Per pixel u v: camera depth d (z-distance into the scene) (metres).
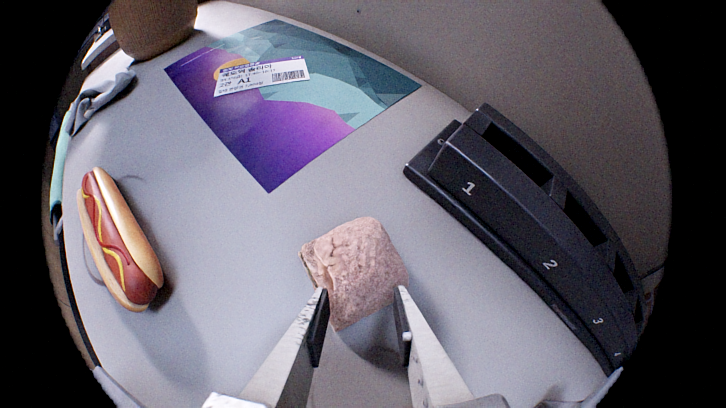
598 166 0.150
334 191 0.164
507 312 0.133
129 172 0.149
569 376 0.104
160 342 0.096
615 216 0.152
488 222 0.147
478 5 0.148
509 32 0.147
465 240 0.157
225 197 0.151
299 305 0.125
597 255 0.109
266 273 0.131
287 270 0.134
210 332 0.108
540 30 0.124
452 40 0.192
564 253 0.109
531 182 0.129
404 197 0.168
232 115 0.190
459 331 0.125
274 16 0.325
